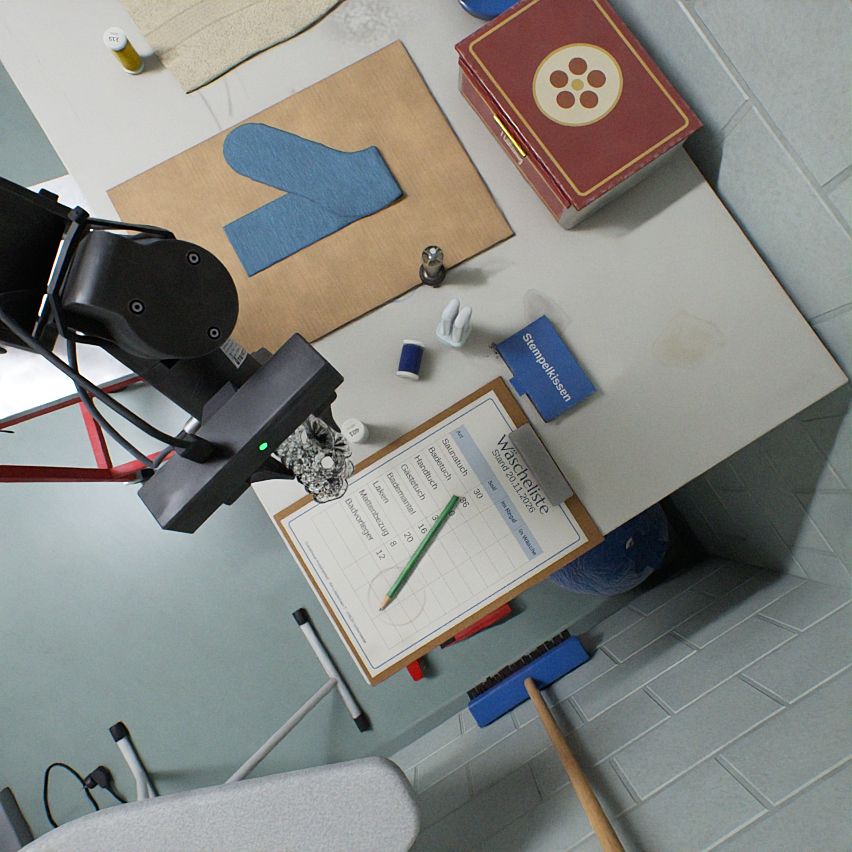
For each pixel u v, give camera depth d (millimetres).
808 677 806
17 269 278
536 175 655
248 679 1486
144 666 1492
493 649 1488
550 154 623
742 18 561
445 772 1142
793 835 607
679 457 657
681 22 625
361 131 694
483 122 690
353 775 627
